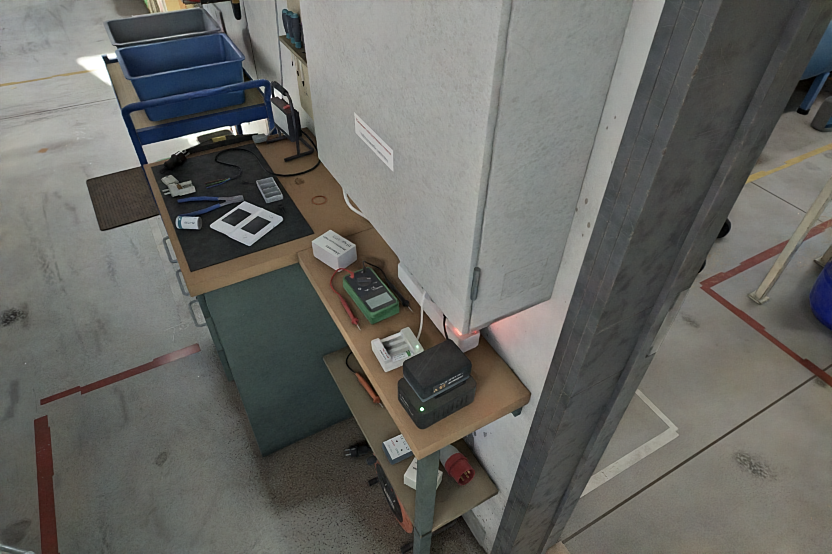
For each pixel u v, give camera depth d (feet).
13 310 7.892
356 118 3.125
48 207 9.723
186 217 4.731
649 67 1.965
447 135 2.274
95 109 12.494
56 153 11.059
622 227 2.344
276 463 6.260
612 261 2.468
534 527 4.736
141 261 8.733
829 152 11.872
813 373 7.408
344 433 6.564
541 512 4.527
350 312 4.054
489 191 2.228
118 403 6.793
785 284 8.710
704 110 1.990
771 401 7.056
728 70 1.908
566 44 1.941
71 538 5.602
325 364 5.808
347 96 3.137
